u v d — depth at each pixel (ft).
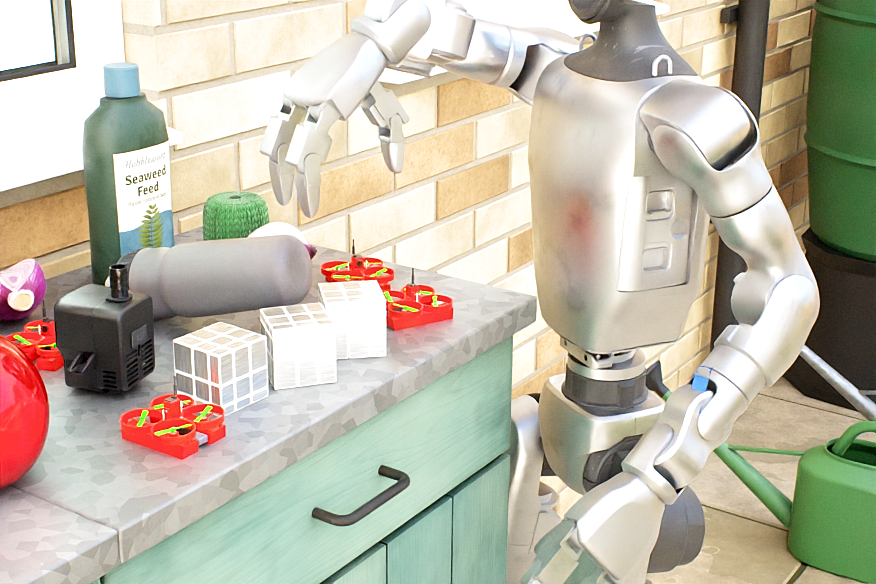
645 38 4.348
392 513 4.296
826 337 10.704
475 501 4.748
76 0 4.965
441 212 6.949
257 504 3.695
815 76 10.423
